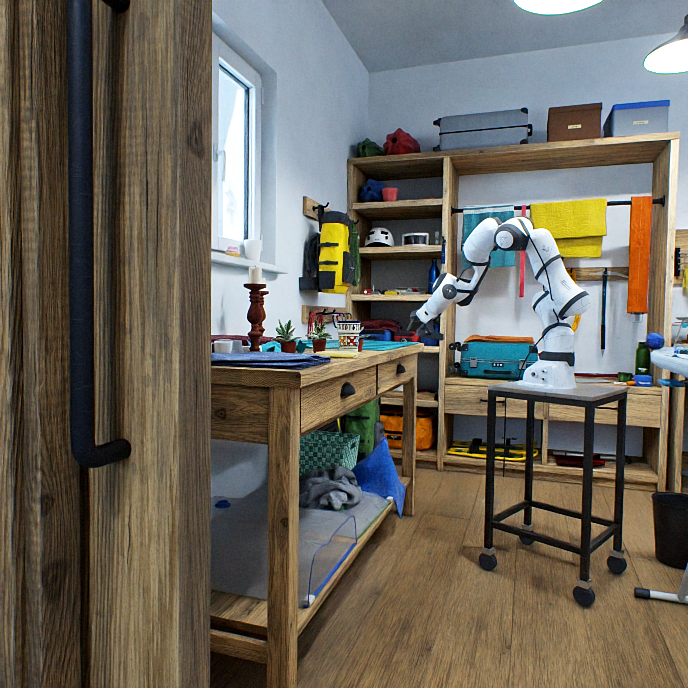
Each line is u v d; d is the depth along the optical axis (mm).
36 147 337
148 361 368
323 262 2975
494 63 3866
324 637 1724
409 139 3663
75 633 376
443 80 3982
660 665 1607
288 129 2830
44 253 344
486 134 3450
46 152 343
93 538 388
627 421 3229
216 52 2289
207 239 388
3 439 339
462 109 3947
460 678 1537
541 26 3462
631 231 3287
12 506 341
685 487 3323
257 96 2636
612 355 3693
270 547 1344
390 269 4158
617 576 2160
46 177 344
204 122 381
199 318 381
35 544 347
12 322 337
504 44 3696
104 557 386
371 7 3275
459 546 2422
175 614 368
